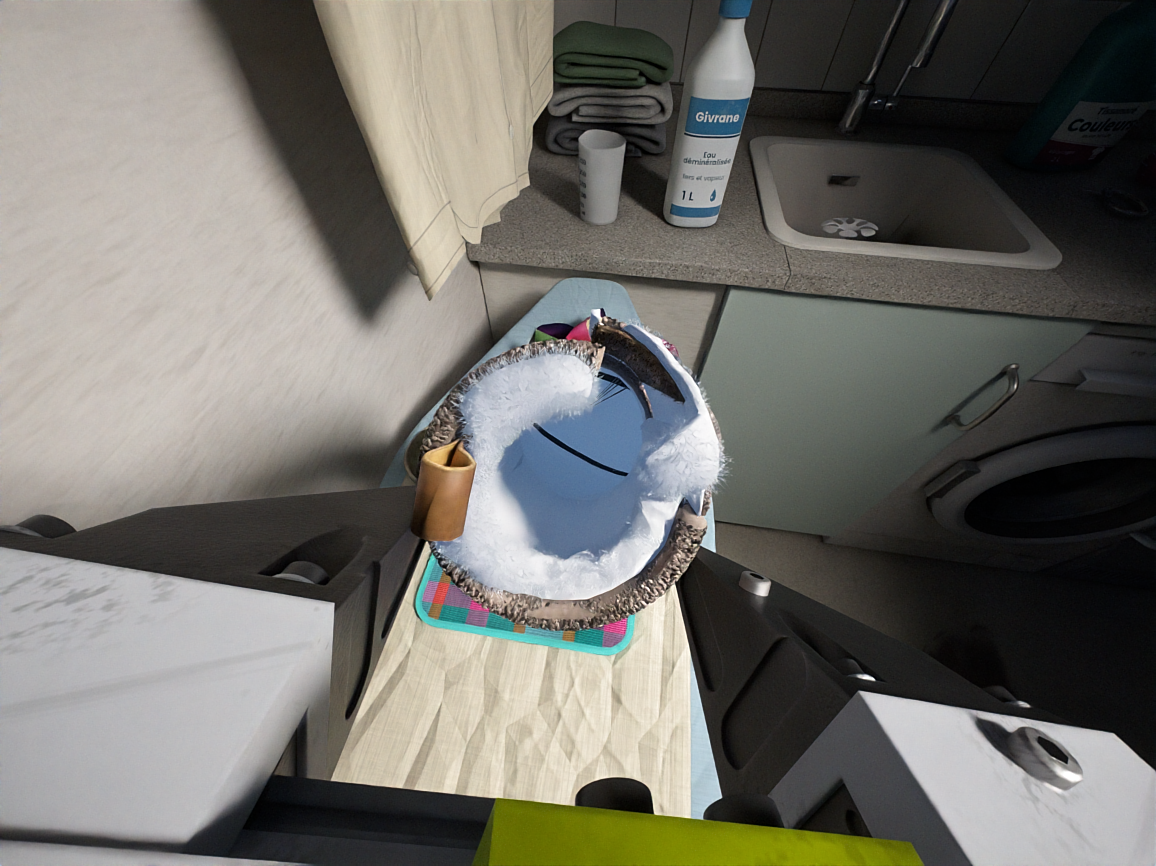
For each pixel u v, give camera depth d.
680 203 0.636
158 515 0.057
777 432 0.892
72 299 0.200
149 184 0.225
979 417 0.724
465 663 0.325
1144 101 0.711
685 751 0.295
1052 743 0.051
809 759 0.059
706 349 0.771
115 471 0.226
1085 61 0.692
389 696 0.312
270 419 0.323
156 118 0.224
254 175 0.284
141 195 0.222
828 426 0.855
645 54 0.694
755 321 0.685
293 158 0.313
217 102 0.254
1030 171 0.798
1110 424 0.780
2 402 0.181
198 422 0.267
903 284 0.586
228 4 0.253
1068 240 0.655
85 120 0.196
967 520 1.017
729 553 1.294
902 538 1.208
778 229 0.653
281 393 0.330
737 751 0.074
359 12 0.189
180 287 0.247
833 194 0.911
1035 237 0.647
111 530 0.050
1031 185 0.764
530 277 0.706
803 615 0.081
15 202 0.177
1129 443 0.748
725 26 0.496
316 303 0.355
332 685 0.051
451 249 0.304
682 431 0.074
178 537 0.053
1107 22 0.666
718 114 0.544
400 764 0.289
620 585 0.091
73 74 0.190
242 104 0.269
